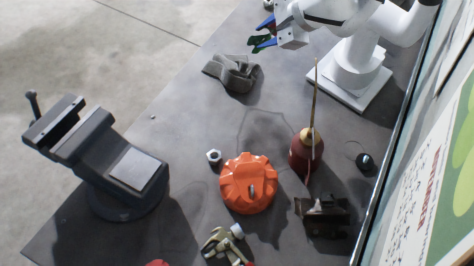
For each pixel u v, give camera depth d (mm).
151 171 855
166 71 2305
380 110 1164
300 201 933
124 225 882
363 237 871
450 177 406
